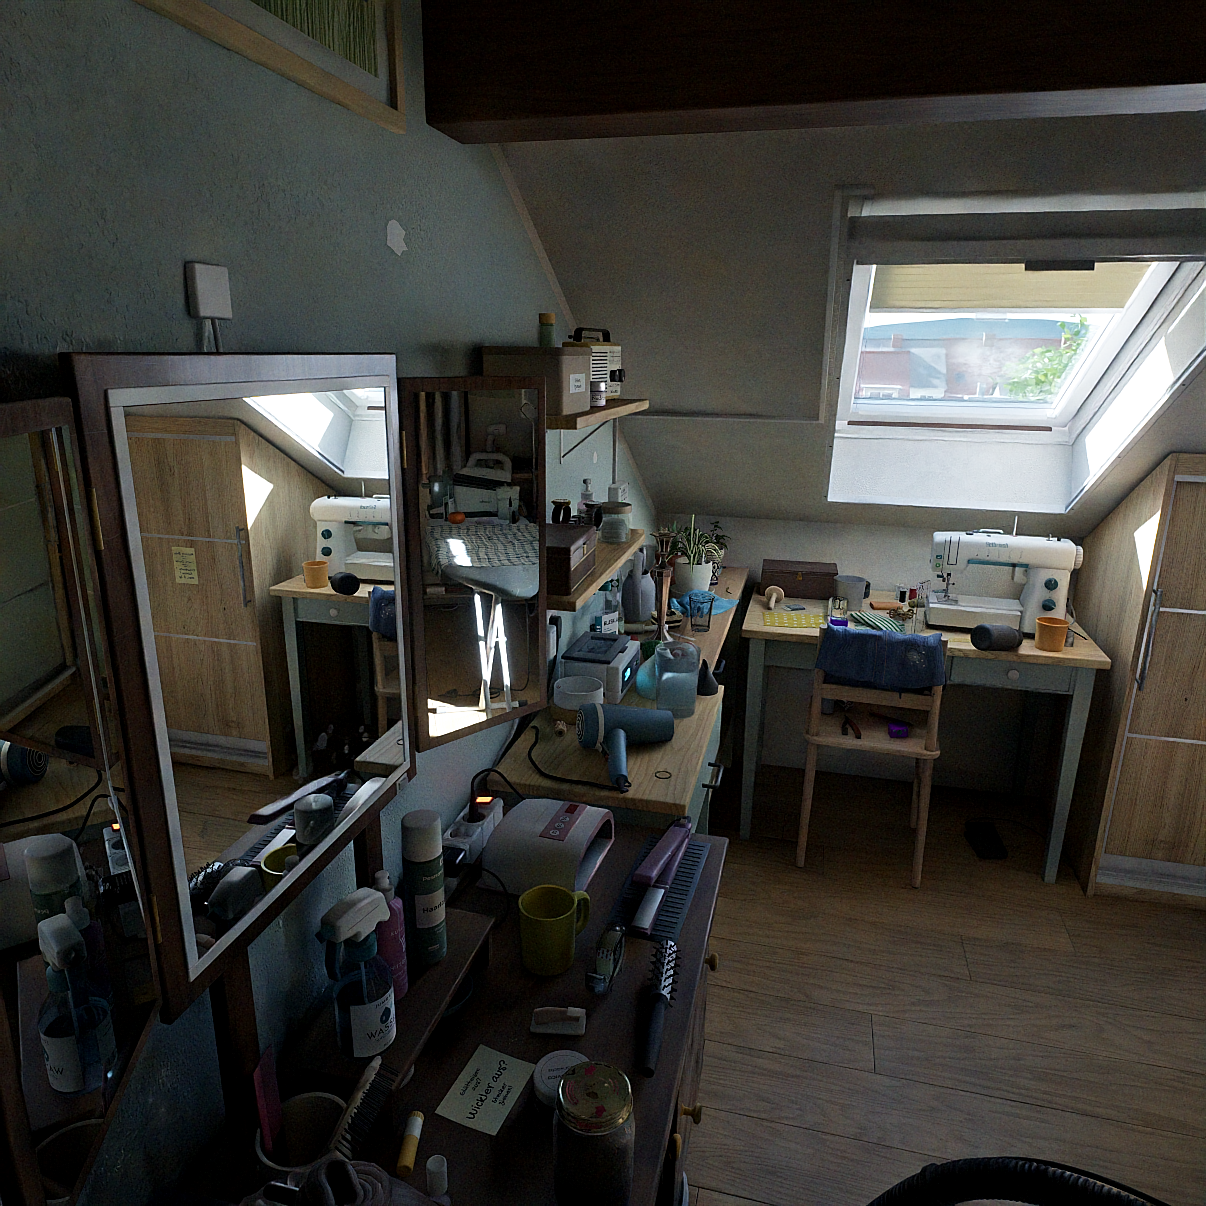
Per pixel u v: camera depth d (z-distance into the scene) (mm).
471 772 1632
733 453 2672
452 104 1233
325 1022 1094
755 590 3139
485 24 1194
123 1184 828
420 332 1285
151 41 750
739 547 3263
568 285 1910
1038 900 2621
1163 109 1131
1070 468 2830
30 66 642
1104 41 1031
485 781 1710
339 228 1055
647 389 2337
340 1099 855
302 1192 485
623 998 1140
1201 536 2342
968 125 1344
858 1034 2096
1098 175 1406
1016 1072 1991
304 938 1107
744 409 2375
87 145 696
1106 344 2359
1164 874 2609
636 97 1172
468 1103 978
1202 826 2542
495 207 1525
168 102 775
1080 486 2718
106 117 711
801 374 2151
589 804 1611
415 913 1071
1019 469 2864
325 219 1025
